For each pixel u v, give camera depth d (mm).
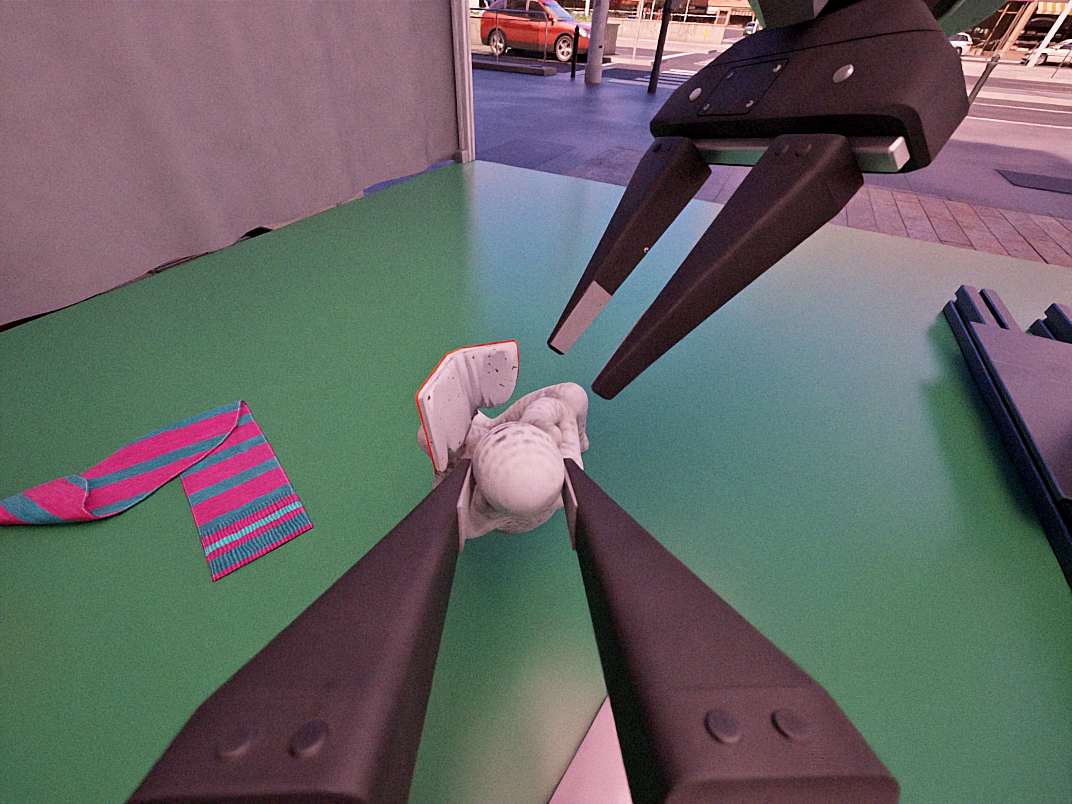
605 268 219
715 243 163
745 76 182
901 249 804
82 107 508
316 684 63
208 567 302
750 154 180
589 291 222
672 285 173
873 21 143
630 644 72
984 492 383
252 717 58
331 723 57
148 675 253
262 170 711
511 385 186
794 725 56
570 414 213
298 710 59
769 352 532
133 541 314
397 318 552
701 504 360
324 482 360
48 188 495
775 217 150
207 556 307
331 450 386
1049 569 330
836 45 151
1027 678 273
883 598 307
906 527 352
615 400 453
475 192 942
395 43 859
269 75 679
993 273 741
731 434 423
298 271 634
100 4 482
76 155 512
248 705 60
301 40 689
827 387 485
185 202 620
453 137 1101
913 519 358
